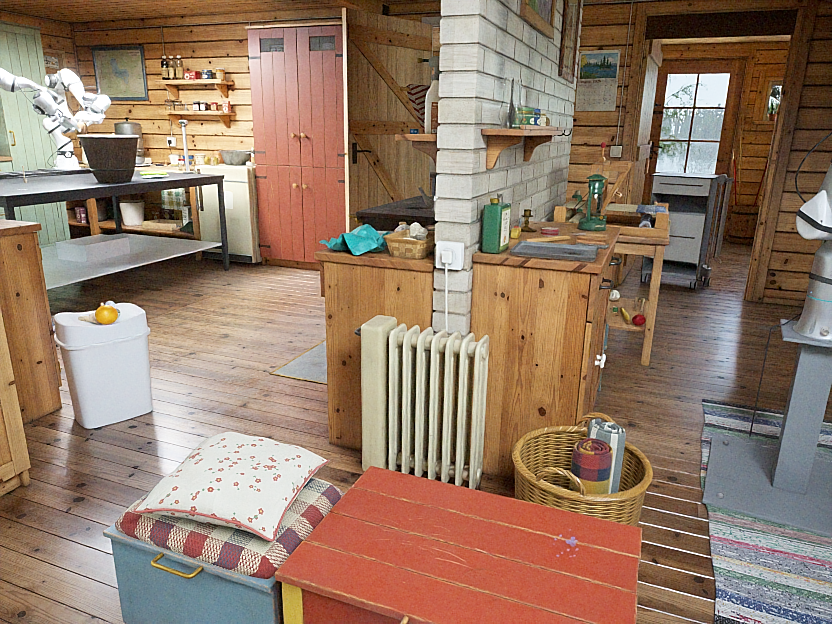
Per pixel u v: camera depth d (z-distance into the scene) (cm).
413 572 110.5
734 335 373.0
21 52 509.2
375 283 210.2
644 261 497.0
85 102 439.2
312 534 120.3
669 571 171.0
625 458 182.4
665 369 317.2
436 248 193.6
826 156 408.9
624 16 430.6
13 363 239.1
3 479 195.4
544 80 273.7
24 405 245.6
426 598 104.4
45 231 548.9
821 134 406.7
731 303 443.5
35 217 538.4
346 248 217.9
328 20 510.9
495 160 197.3
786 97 408.3
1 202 333.8
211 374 300.3
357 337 218.7
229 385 288.0
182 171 526.9
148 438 238.5
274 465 130.3
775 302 442.2
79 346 232.2
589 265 183.5
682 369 317.6
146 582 130.1
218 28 550.7
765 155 677.8
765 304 442.5
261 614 118.9
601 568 112.3
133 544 126.3
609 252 205.5
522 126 183.7
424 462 198.6
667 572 170.6
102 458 223.3
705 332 377.6
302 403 270.7
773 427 255.3
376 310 212.9
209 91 571.7
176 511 121.1
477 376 178.7
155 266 526.0
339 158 478.8
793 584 166.2
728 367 321.7
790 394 202.8
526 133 187.7
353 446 232.5
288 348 337.4
